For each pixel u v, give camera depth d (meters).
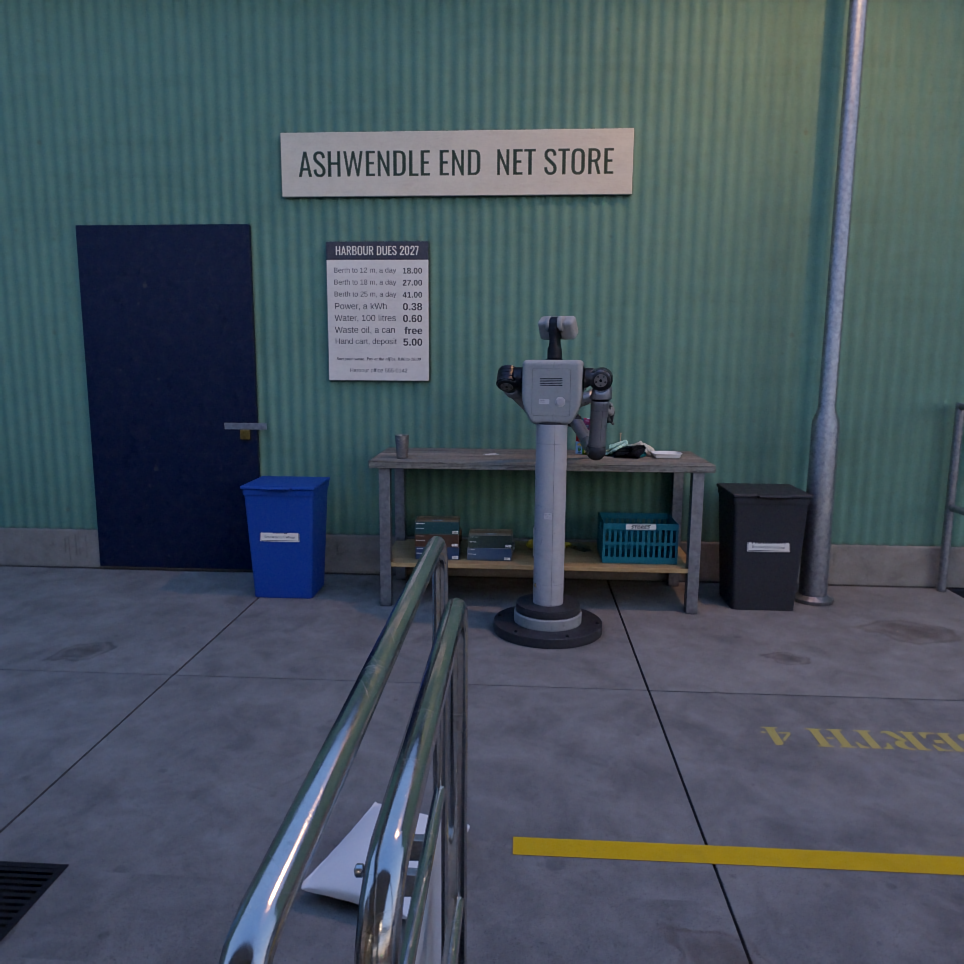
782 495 4.048
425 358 4.596
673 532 4.275
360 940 0.500
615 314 4.514
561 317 3.664
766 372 4.517
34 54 4.500
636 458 4.257
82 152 4.562
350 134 4.424
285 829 0.467
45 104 4.540
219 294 4.610
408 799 0.589
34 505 4.947
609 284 4.498
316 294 4.605
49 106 4.546
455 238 4.504
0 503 4.958
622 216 4.435
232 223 4.586
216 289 4.607
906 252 4.358
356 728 0.602
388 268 4.527
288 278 4.605
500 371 3.768
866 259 4.387
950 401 4.482
